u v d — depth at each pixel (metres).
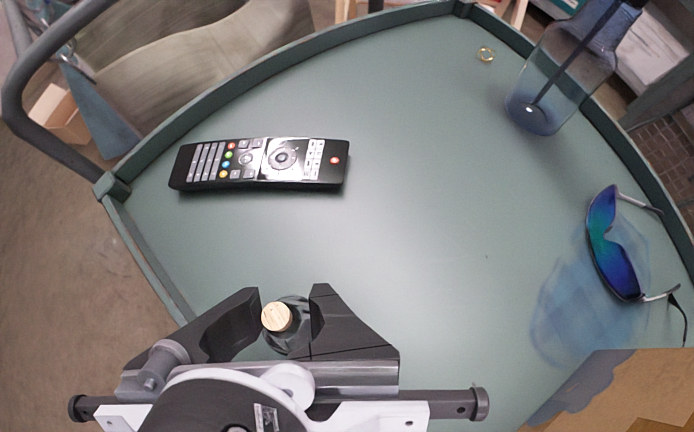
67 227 0.881
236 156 0.206
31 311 0.914
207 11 0.261
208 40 0.232
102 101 0.469
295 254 0.238
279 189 0.229
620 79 0.907
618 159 0.238
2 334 0.903
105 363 0.987
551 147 0.235
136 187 0.215
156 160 0.213
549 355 0.262
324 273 0.242
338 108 0.220
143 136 0.312
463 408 0.112
